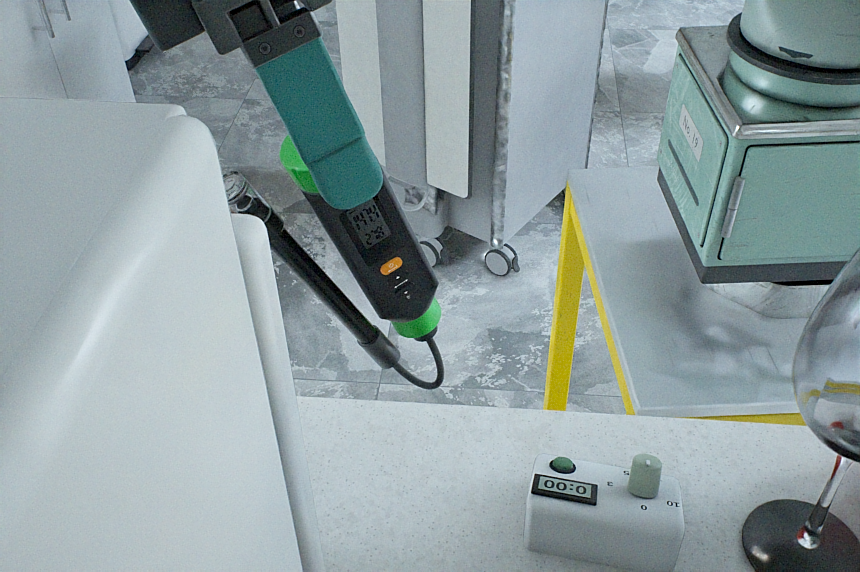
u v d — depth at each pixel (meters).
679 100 0.915
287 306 2.041
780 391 0.847
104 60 2.352
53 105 0.271
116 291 0.212
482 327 1.982
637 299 0.950
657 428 0.597
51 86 2.088
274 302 0.351
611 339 0.939
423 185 1.938
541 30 1.808
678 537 0.487
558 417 0.605
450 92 1.749
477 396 1.823
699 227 0.866
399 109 1.839
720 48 0.872
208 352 0.274
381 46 1.775
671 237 1.033
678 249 1.015
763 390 0.848
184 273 0.250
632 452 0.582
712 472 0.569
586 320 1.997
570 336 1.306
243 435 0.317
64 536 0.188
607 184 1.118
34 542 0.176
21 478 0.173
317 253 2.192
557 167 2.155
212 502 0.286
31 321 0.197
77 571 0.195
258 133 2.633
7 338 0.193
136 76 2.910
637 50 3.031
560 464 0.527
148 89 2.842
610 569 0.517
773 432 0.594
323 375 1.872
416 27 1.696
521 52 1.773
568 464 0.528
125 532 0.219
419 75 1.762
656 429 0.597
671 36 3.110
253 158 2.528
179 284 0.246
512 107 1.833
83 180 0.240
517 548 0.528
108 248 0.219
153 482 0.235
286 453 0.398
